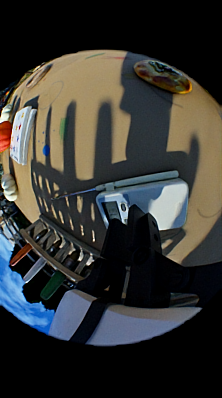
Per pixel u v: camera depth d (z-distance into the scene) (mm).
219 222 63
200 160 59
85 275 155
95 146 101
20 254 128
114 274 57
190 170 70
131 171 99
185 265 125
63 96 74
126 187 100
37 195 200
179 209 77
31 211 271
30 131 123
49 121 102
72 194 137
